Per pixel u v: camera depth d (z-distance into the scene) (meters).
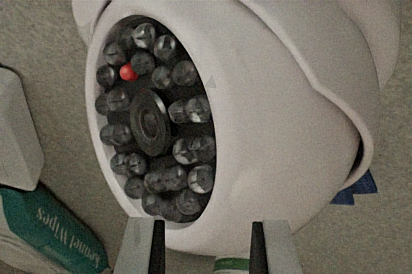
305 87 0.156
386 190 0.378
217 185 0.159
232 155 0.154
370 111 0.167
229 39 0.154
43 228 0.505
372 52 0.185
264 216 0.164
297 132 0.156
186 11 0.158
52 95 0.361
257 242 0.117
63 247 0.539
